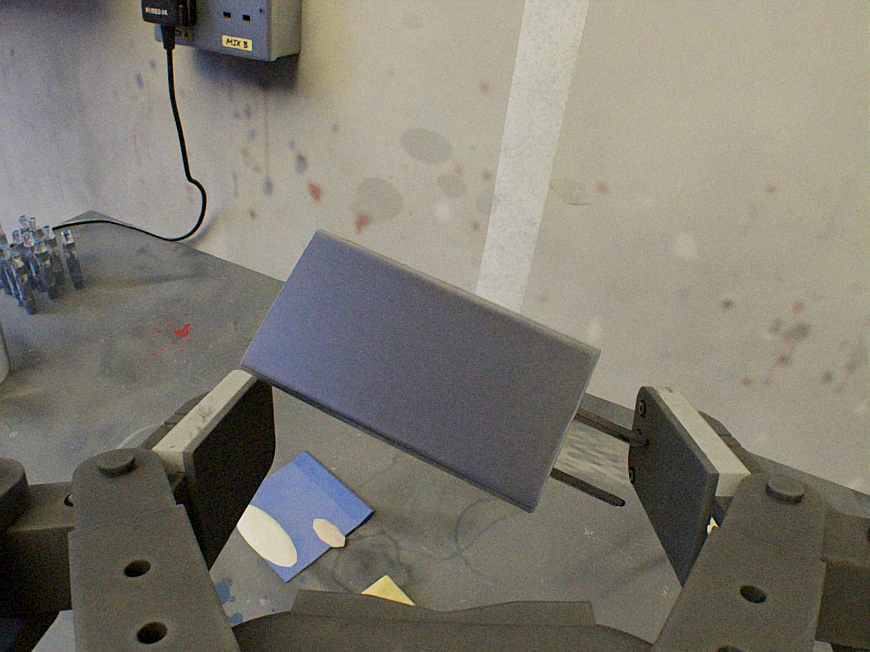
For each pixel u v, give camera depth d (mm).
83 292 598
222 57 553
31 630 71
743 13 367
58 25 620
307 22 500
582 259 509
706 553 56
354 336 101
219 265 677
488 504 446
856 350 446
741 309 471
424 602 372
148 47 583
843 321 440
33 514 71
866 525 75
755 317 470
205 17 484
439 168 521
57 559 70
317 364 100
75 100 669
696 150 426
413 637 52
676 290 487
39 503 74
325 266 105
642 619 378
